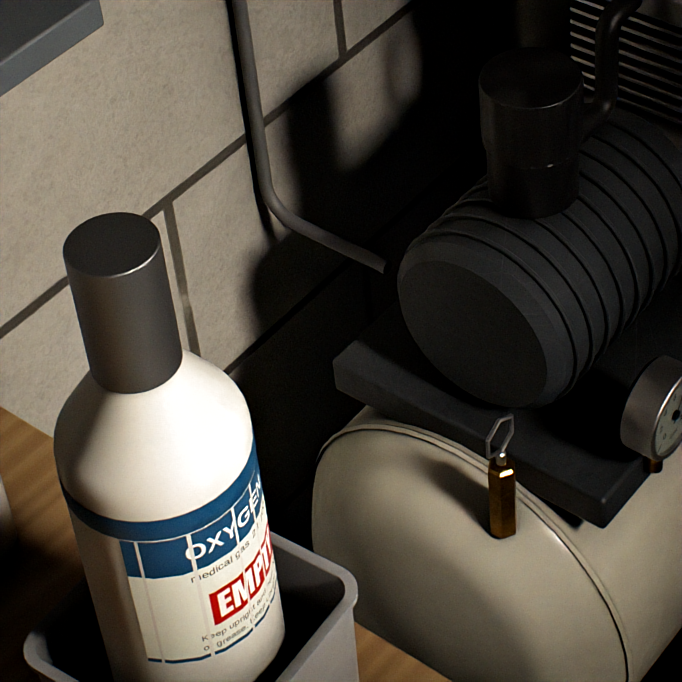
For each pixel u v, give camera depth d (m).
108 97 1.401
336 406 1.839
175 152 1.490
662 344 1.506
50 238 1.404
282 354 1.725
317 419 1.818
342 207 1.720
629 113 1.483
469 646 1.473
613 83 1.436
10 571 1.245
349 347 1.527
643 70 1.472
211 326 1.616
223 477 0.927
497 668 1.472
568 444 1.430
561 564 1.428
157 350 0.893
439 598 1.466
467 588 1.443
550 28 1.923
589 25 1.484
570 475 1.406
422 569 1.464
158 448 0.910
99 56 1.376
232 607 0.981
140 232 0.878
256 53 1.531
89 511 0.929
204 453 0.919
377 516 1.480
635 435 1.355
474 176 1.903
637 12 1.437
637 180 1.441
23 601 1.225
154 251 0.867
